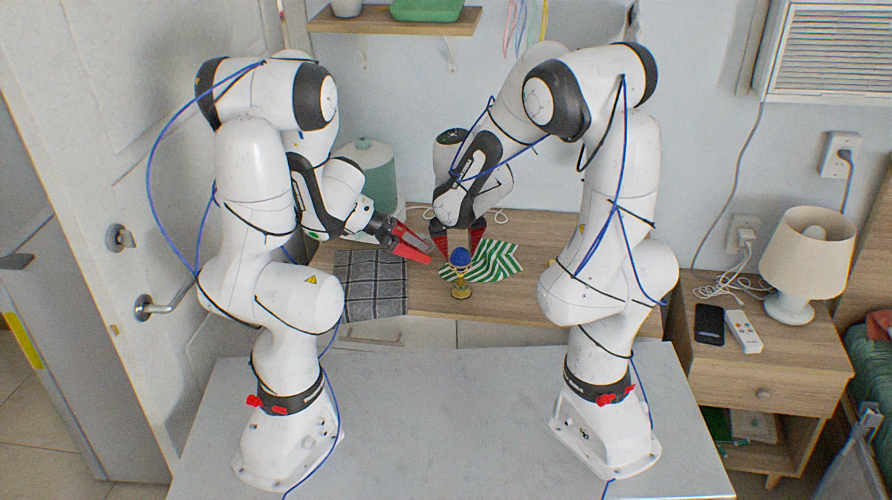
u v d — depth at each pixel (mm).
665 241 1950
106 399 1859
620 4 1588
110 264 1148
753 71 1616
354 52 1773
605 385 1183
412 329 1653
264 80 979
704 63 1635
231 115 987
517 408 1326
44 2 969
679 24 1592
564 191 1910
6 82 930
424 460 1232
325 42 1771
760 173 1777
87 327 1694
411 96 1819
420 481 1196
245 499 1176
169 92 1284
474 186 1201
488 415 1314
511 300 1620
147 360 1276
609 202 973
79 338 1722
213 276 1075
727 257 1946
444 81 1777
